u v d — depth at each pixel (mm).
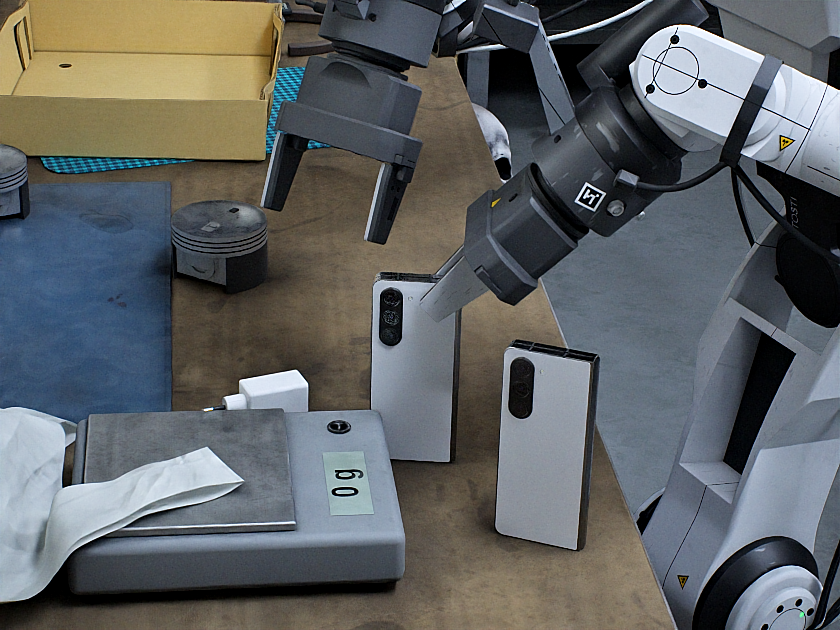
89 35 2328
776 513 1847
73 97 2018
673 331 3723
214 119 2030
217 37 2331
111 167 2030
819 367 1760
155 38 2331
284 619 1335
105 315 1727
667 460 3296
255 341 1697
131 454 1413
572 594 1371
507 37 1358
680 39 1332
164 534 1331
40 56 2319
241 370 1650
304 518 1356
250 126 2036
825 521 3140
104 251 1845
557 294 3852
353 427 1470
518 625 1336
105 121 2029
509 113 4732
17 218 1907
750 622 1827
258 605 1349
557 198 1395
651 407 3457
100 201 1949
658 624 1342
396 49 1482
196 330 1713
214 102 2021
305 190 1995
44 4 2310
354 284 1803
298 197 1979
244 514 1346
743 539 1838
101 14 2319
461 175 2042
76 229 1888
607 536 1438
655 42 1340
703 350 1877
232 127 2036
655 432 3379
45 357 1655
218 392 1615
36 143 2041
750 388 1886
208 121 2031
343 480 1402
